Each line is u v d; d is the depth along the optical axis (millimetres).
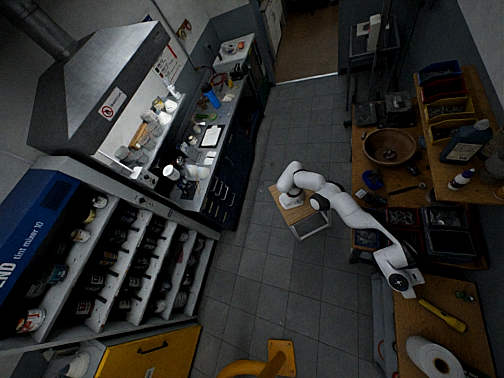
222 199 2082
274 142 2921
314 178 1116
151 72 1979
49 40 1047
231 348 1898
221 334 1988
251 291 2071
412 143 1217
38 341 999
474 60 1045
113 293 1334
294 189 1417
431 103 989
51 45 1063
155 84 2026
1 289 875
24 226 933
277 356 1594
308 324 1759
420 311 981
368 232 1168
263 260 2174
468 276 1029
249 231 2401
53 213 1027
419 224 997
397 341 963
